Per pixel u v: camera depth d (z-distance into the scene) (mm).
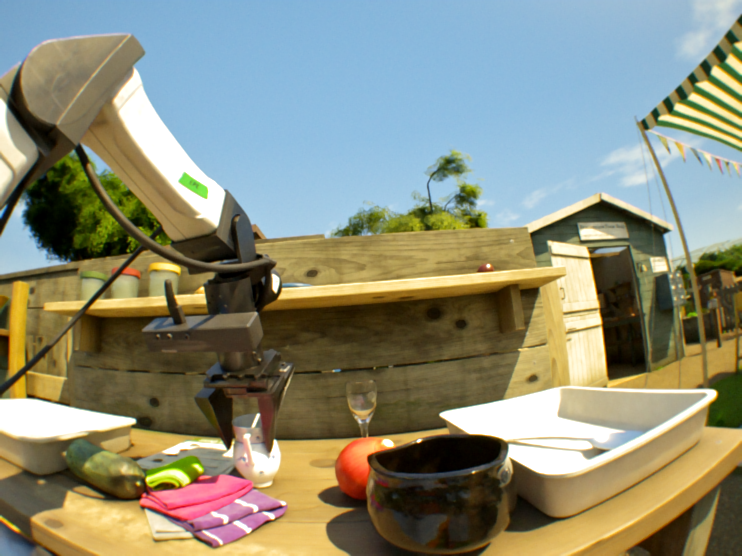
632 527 141
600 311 5761
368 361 651
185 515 210
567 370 690
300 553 196
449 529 164
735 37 636
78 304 544
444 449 281
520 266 707
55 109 116
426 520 170
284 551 197
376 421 619
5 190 99
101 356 629
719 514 487
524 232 729
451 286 573
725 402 1386
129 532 175
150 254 841
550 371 646
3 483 147
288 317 670
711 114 1408
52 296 805
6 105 86
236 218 340
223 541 194
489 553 171
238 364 351
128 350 638
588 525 165
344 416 621
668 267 3969
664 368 3425
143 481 256
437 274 699
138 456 396
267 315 670
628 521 146
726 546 317
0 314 619
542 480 207
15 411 362
